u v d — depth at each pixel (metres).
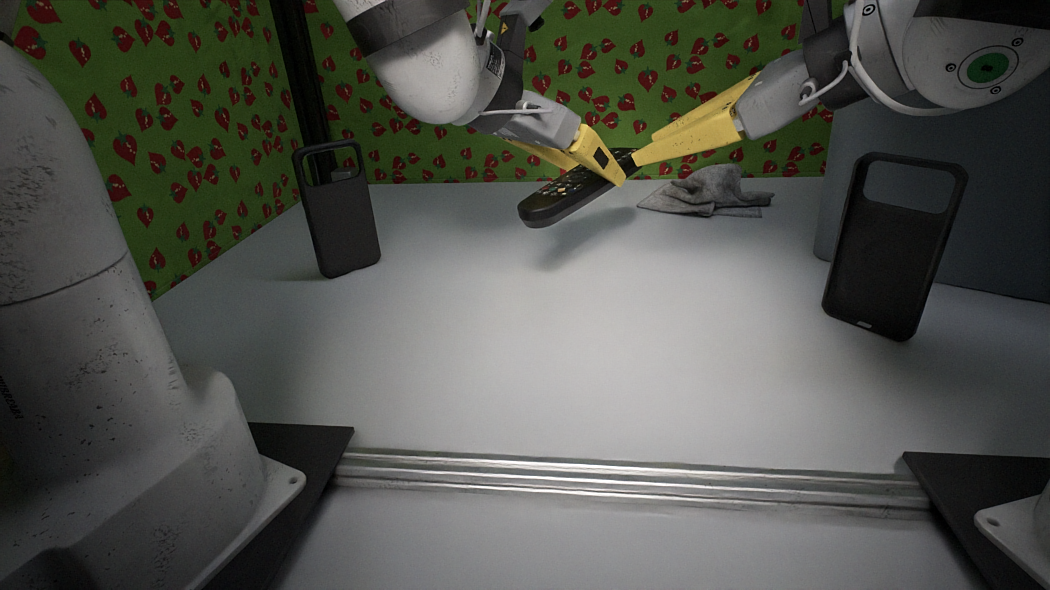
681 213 0.823
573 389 0.461
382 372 0.497
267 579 0.291
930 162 0.432
